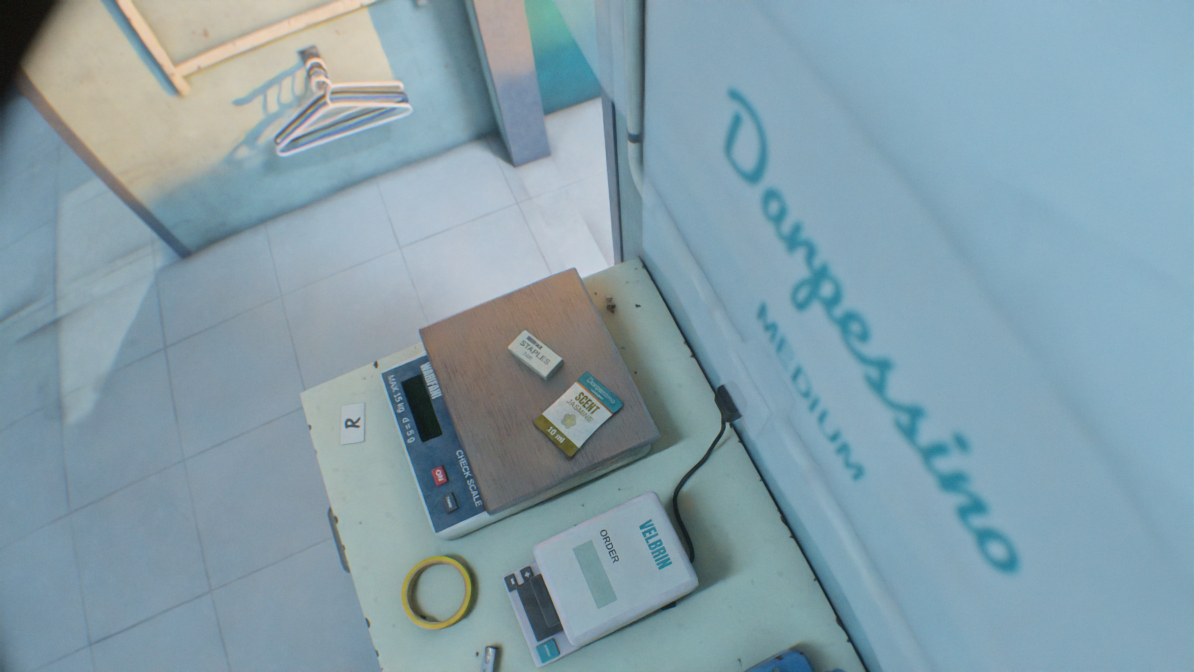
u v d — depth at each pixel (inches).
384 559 32.59
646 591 27.79
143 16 50.20
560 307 34.53
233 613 60.67
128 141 59.78
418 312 73.71
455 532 31.79
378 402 35.82
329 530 64.11
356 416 35.42
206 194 70.48
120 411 68.42
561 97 83.75
